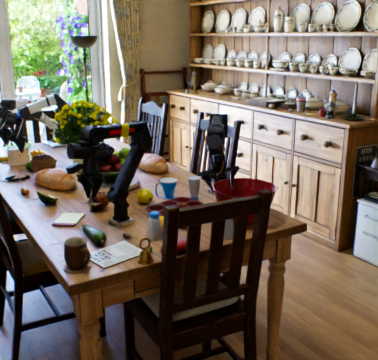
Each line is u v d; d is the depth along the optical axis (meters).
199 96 4.964
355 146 3.487
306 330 2.683
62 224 2.103
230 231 1.970
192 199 2.355
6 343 2.557
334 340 2.592
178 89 5.627
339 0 3.836
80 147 1.911
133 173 2.103
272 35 4.316
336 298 3.013
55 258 1.798
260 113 4.213
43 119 3.486
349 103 3.908
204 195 2.520
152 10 5.447
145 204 2.383
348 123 3.426
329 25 3.766
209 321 1.931
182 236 2.001
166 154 5.826
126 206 2.098
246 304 1.987
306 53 4.228
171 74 5.769
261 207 1.797
